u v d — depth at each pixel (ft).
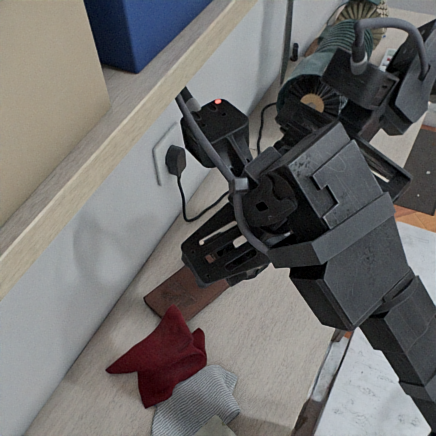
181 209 2.851
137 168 2.113
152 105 0.813
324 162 0.741
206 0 0.917
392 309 0.848
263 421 2.114
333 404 2.460
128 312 2.483
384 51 3.923
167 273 2.603
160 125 2.144
